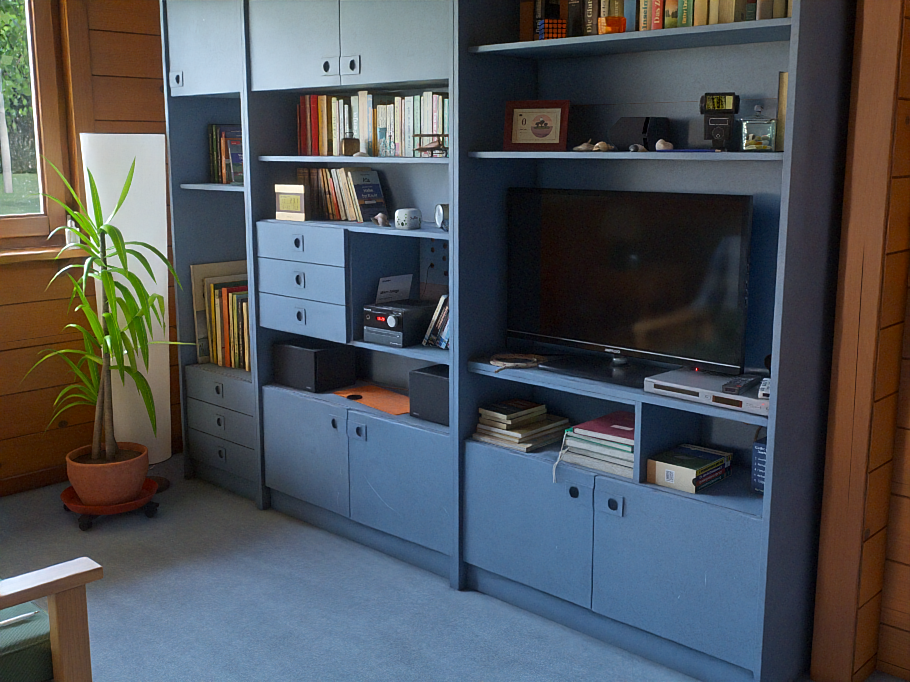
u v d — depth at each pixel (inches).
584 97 115.06
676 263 102.47
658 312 104.73
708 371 103.70
